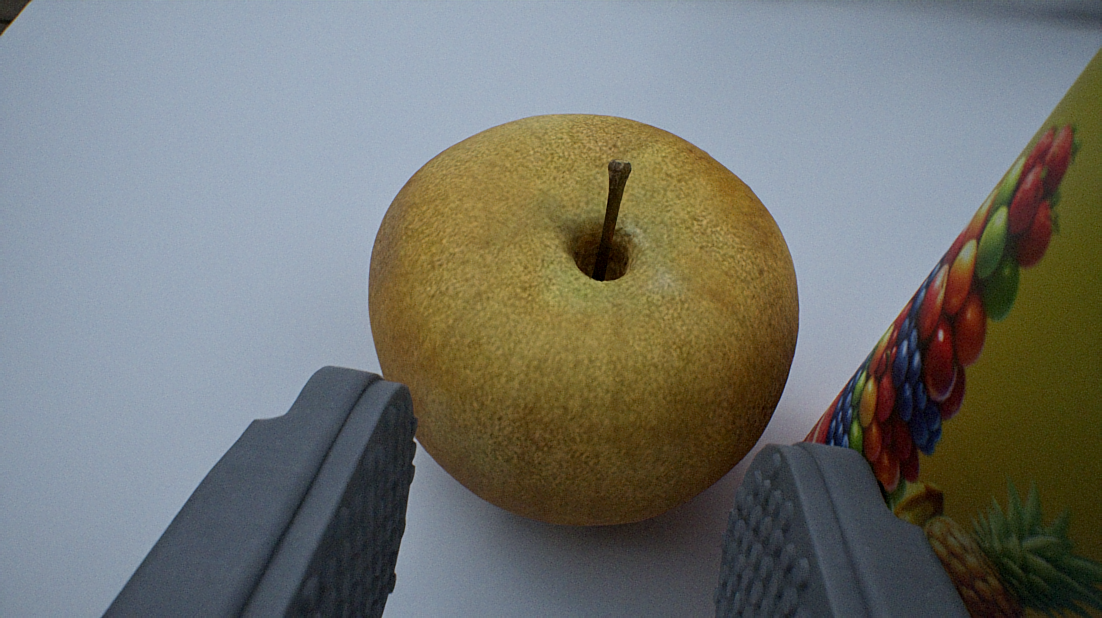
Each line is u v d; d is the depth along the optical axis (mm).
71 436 165
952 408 86
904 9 251
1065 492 71
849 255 202
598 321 114
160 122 208
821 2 250
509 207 124
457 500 164
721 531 164
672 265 121
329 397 86
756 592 91
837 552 76
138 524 157
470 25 234
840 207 209
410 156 208
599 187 128
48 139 203
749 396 119
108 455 163
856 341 189
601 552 160
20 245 187
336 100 216
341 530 74
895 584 72
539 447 114
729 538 109
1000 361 76
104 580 151
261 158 204
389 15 234
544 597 155
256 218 195
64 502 158
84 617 148
